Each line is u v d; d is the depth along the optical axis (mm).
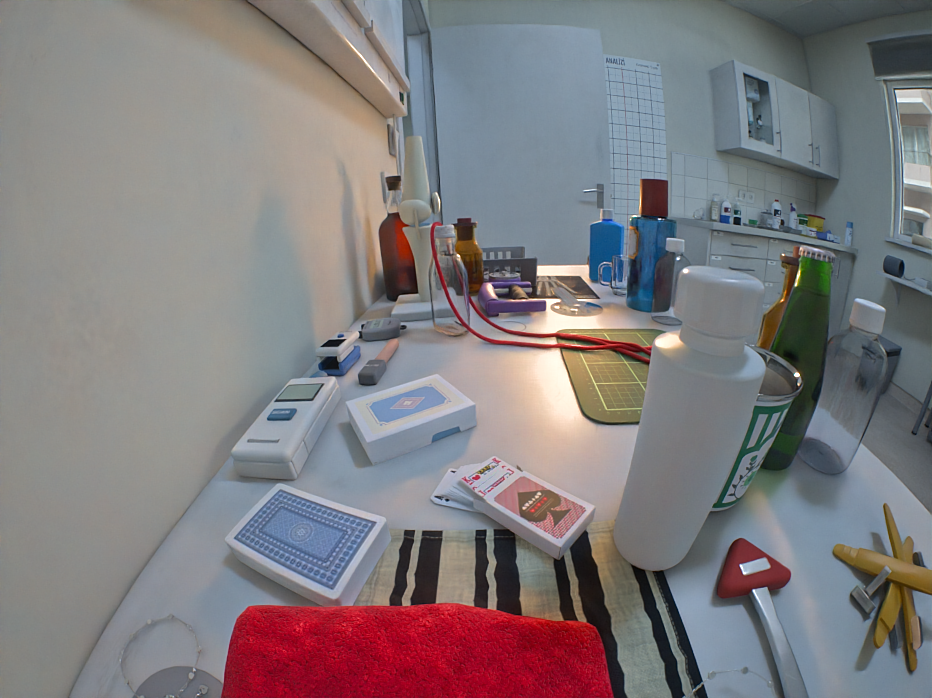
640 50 1605
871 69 728
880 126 905
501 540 185
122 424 155
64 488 101
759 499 177
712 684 85
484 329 526
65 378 113
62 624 64
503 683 99
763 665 82
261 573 159
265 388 335
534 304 568
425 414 279
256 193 308
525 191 1903
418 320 589
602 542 175
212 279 253
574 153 1796
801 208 1881
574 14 1543
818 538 131
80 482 113
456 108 1723
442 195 1931
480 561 173
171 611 122
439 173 1979
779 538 144
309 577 144
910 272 1002
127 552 135
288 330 387
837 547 115
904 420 986
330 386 329
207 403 244
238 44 222
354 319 615
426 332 529
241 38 222
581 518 181
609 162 1801
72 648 62
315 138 430
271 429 257
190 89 182
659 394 124
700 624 115
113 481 139
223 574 155
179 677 87
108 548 121
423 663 102
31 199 76
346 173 561
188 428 219
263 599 145
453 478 235
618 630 124
